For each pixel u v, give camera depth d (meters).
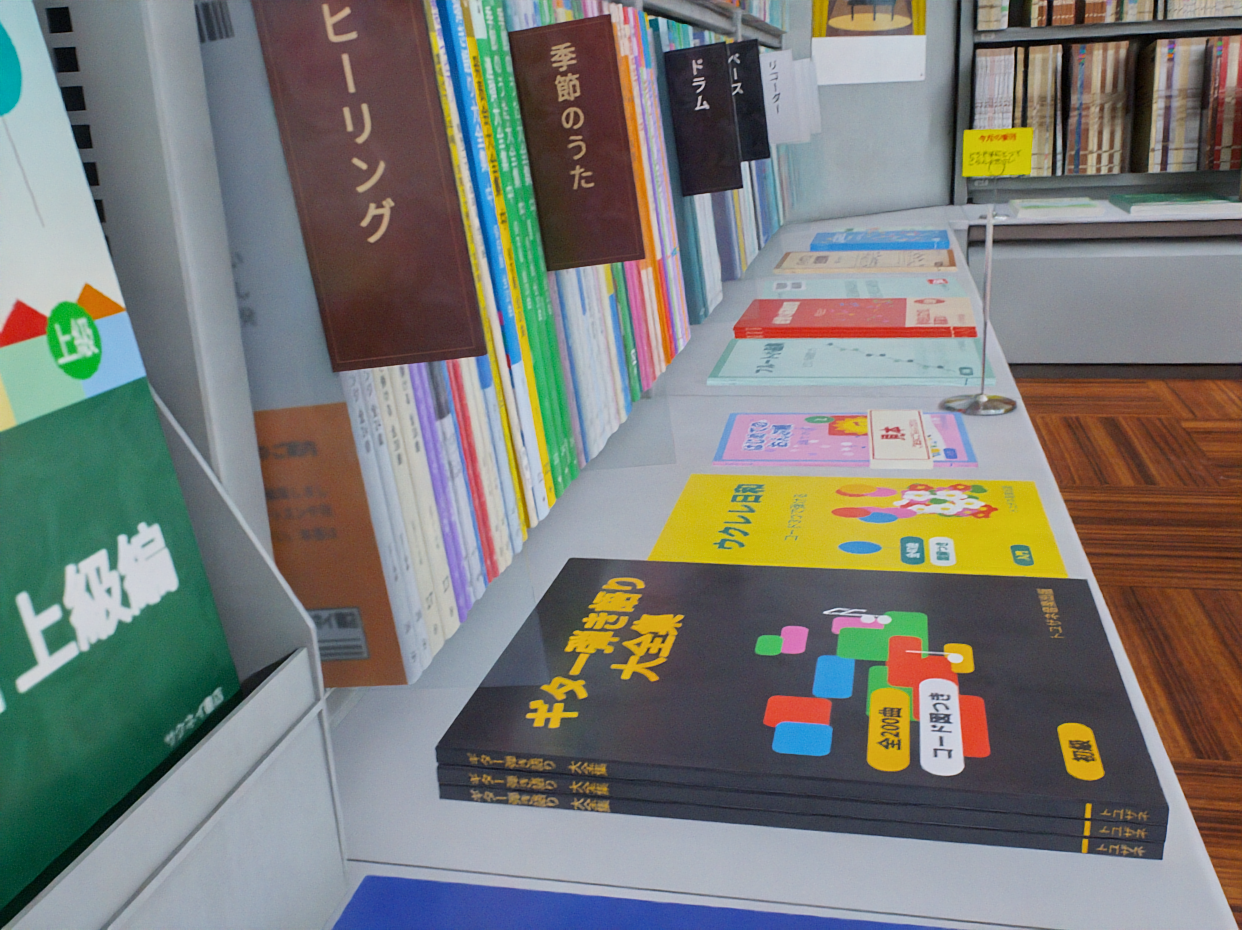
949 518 0.810
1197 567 1.676
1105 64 2.835
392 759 0.570
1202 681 1.362
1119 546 1.764
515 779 0.521
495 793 0.526
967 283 1.839
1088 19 2.821
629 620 0.645
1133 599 1.584
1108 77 2.837
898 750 0.506
